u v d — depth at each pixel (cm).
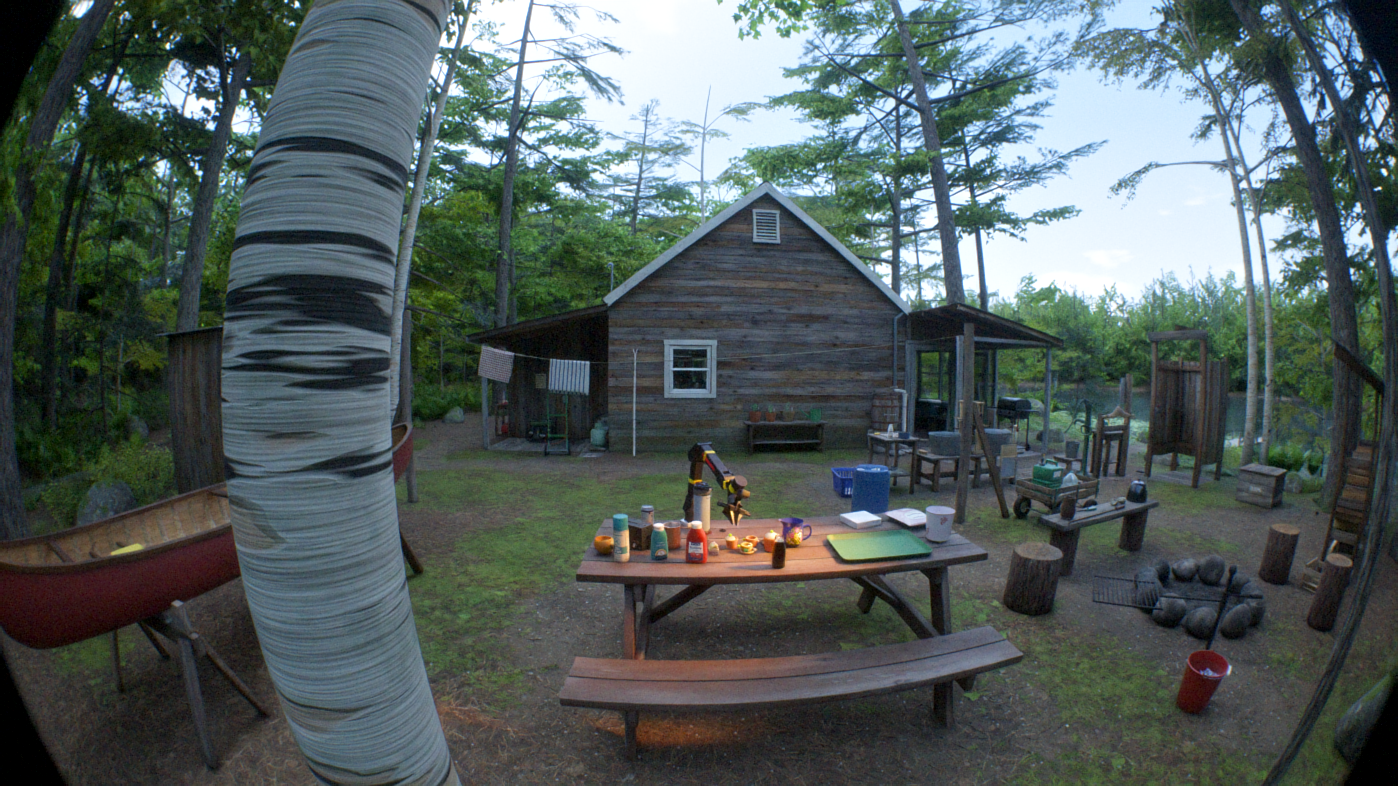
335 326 14.4
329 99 12.7
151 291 889.8
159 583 85.9
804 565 188.1
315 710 12.3
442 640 223.7
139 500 271.1
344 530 14.5
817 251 891.9
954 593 287.9
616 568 184.4
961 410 609.9
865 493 407.7
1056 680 169.0
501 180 1605.0
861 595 282.1
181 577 99.1
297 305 13.0
